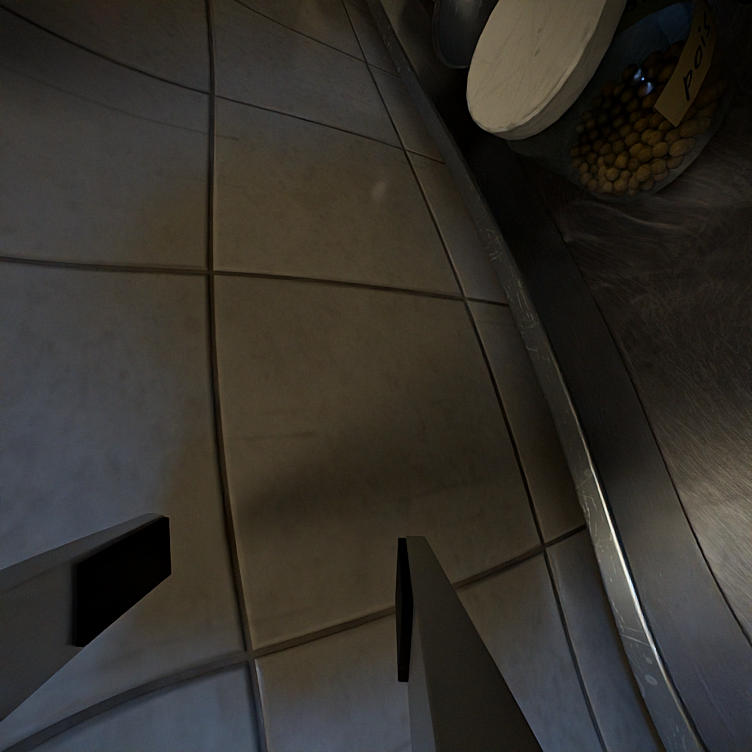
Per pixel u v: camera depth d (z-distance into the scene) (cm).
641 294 23.3
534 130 16.8
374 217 22.7
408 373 18.8
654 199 22.0
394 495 15.8
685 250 20.7
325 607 12.7
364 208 22.6
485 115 18.3
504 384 21.9
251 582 12.0
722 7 19.4
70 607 6.4
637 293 23.5
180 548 11.4
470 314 23.1
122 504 11.1
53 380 11.4
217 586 11.4
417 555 8.1
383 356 18.5
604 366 22.8
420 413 18.1
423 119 29.6
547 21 14.7
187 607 10.8
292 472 14.2
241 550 12.3
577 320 23.4
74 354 12.0
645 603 16.1
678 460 21.5
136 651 9.7
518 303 22.4
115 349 12.8
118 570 7.5
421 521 15.9
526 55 15.7
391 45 33.4
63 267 13.0
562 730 14.7
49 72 16.2
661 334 22.3
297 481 14.2
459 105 31.2
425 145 30.5
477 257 26.2
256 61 24.8
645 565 17.1
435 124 28.2
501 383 21.8
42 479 10.2
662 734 15.2
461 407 19.5
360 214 22.2
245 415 14.3
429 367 19.6
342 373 17.1
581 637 17.2
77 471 10.8
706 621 17.7
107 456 11.4
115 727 8.9
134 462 11.7
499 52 17.1
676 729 14.8
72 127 15.5
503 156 30.1
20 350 11.3
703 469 20.3
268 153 20.9
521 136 17.6
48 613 6.0
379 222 22.7
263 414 14.6
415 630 5.6
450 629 5.1
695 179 20.0
